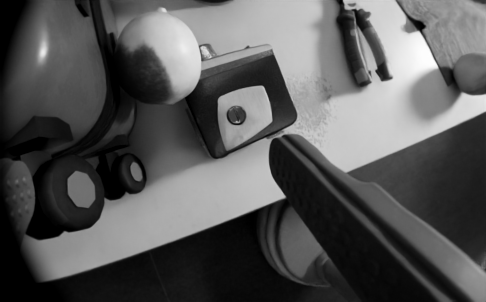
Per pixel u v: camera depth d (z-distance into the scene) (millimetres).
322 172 67
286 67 360
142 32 184
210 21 331
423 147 1155
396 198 1084
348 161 380
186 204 305
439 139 1194
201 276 814
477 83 415
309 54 373
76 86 130
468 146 1263
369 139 395
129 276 744
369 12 387
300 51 369
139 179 259
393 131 411
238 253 858
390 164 1086
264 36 353
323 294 944
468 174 1248
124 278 738
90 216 130
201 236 825
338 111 381
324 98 376
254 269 871
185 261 802
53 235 125
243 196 327
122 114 223
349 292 583
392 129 411
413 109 429
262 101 287
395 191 1085
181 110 311
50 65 103
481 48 510
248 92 282
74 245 260
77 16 140
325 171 67
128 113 241
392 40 427
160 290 769
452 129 1230
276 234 739
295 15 371
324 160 73
